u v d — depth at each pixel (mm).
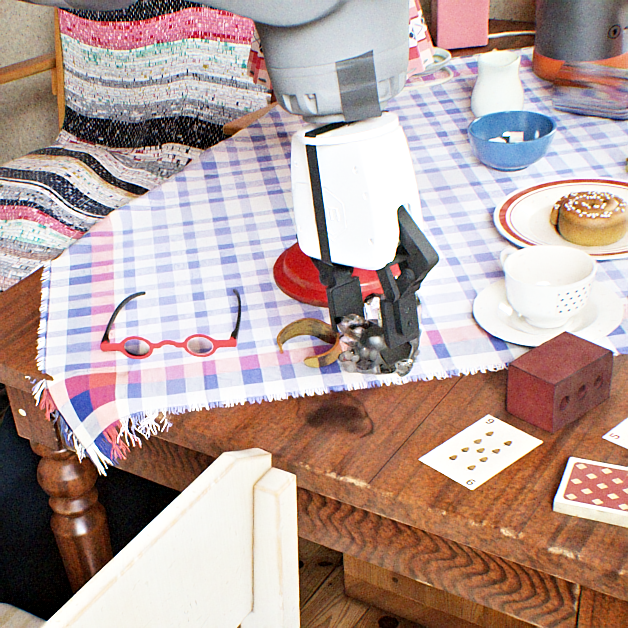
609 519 865
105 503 1636
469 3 1726
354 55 772
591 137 1444
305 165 857
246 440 1009
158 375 1111
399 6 777
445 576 1028
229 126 1782
